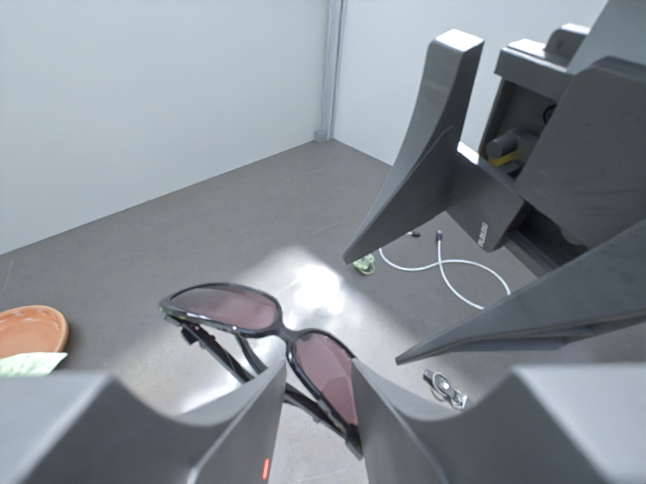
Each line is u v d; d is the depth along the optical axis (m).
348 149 0.940
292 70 0.743
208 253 0.533
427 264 0.558
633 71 0.060
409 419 0.055
